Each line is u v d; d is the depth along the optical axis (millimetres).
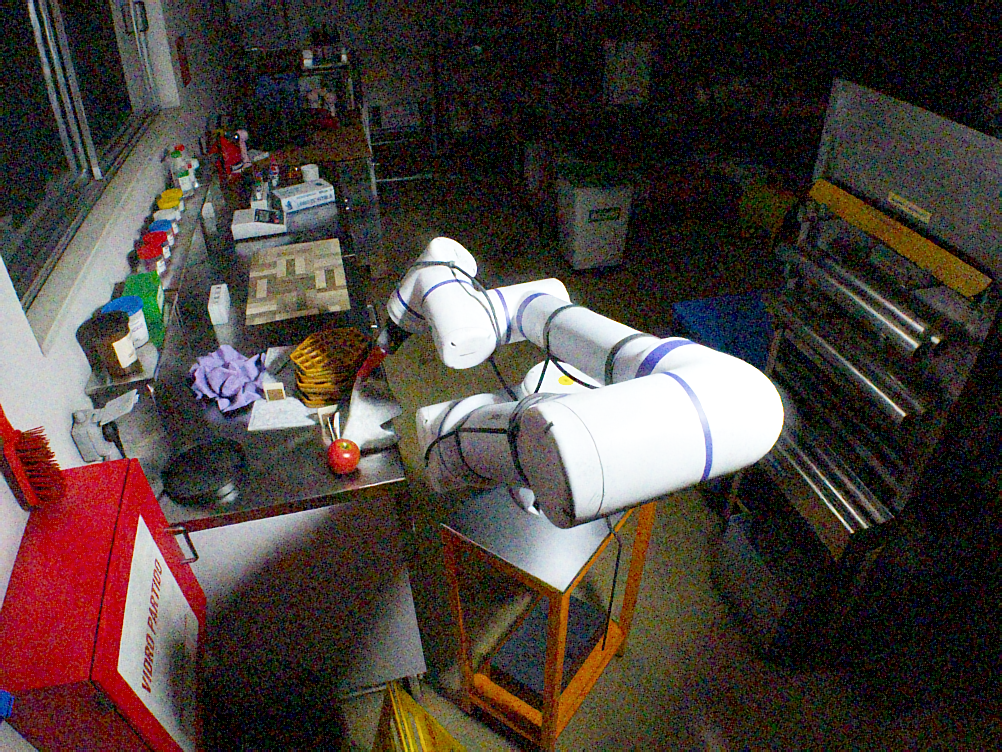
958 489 1988
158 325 1413
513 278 3917
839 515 1584
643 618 2077
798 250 1561
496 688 1728
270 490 1288
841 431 1672
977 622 2010
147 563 976
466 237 4384
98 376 1256
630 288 3836
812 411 2216
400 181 5272
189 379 1507
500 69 6080
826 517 1539
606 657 1823
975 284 1168
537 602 1955
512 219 4635
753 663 1937
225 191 2654
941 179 1238
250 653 1507
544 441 584
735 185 4686
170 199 1853
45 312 1151
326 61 5302
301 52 5379
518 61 6083
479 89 6137
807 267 1515
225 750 1603
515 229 4494
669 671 1923
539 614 1807
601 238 3844
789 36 6082
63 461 1075
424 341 3363
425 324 1222
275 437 1416
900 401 1385
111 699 739
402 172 5452
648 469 581
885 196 1398
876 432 1599
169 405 1500
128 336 1237
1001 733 1685
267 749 1561
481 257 4141
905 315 1329
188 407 1495
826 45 6423
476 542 1275
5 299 939
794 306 1694
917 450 1420
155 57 2356
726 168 4744
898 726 1740
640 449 577
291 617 1471
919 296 1360
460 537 1295
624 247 3940
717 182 4778
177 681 980
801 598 1763
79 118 1611
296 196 2417
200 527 1234
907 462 1509
